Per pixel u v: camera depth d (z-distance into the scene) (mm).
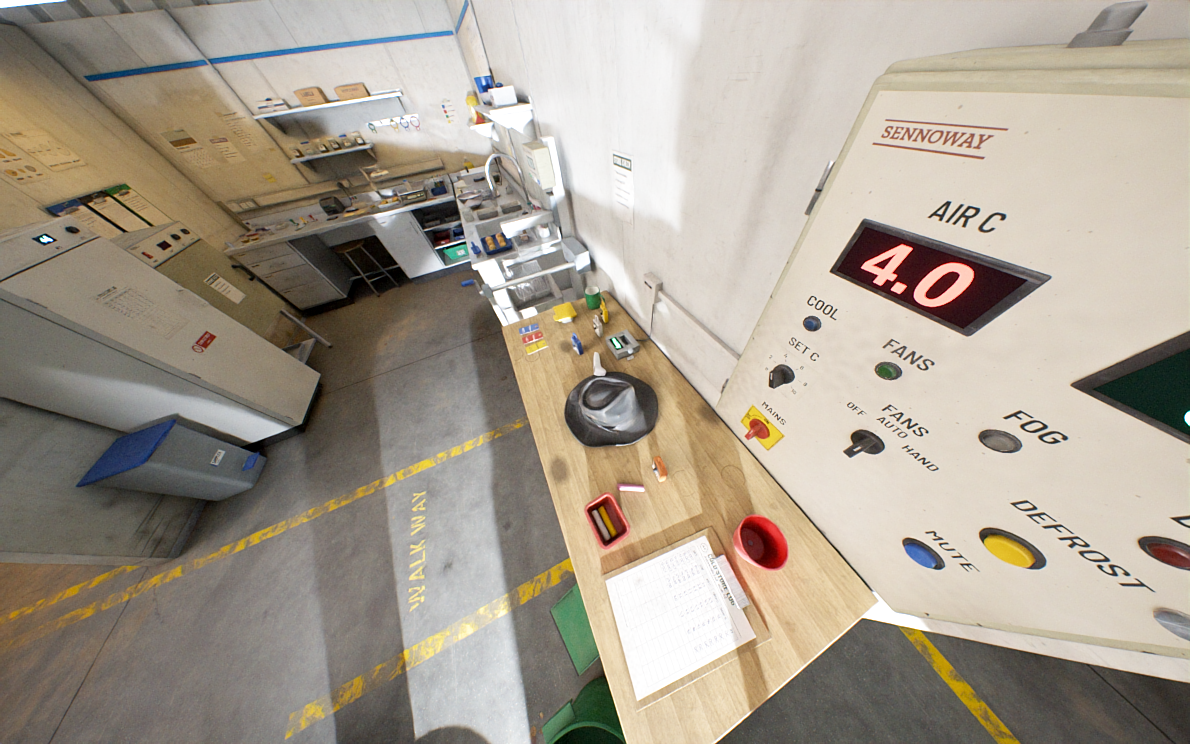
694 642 539
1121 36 147
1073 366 166
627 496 742
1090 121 133
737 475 750
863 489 341
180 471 1484
